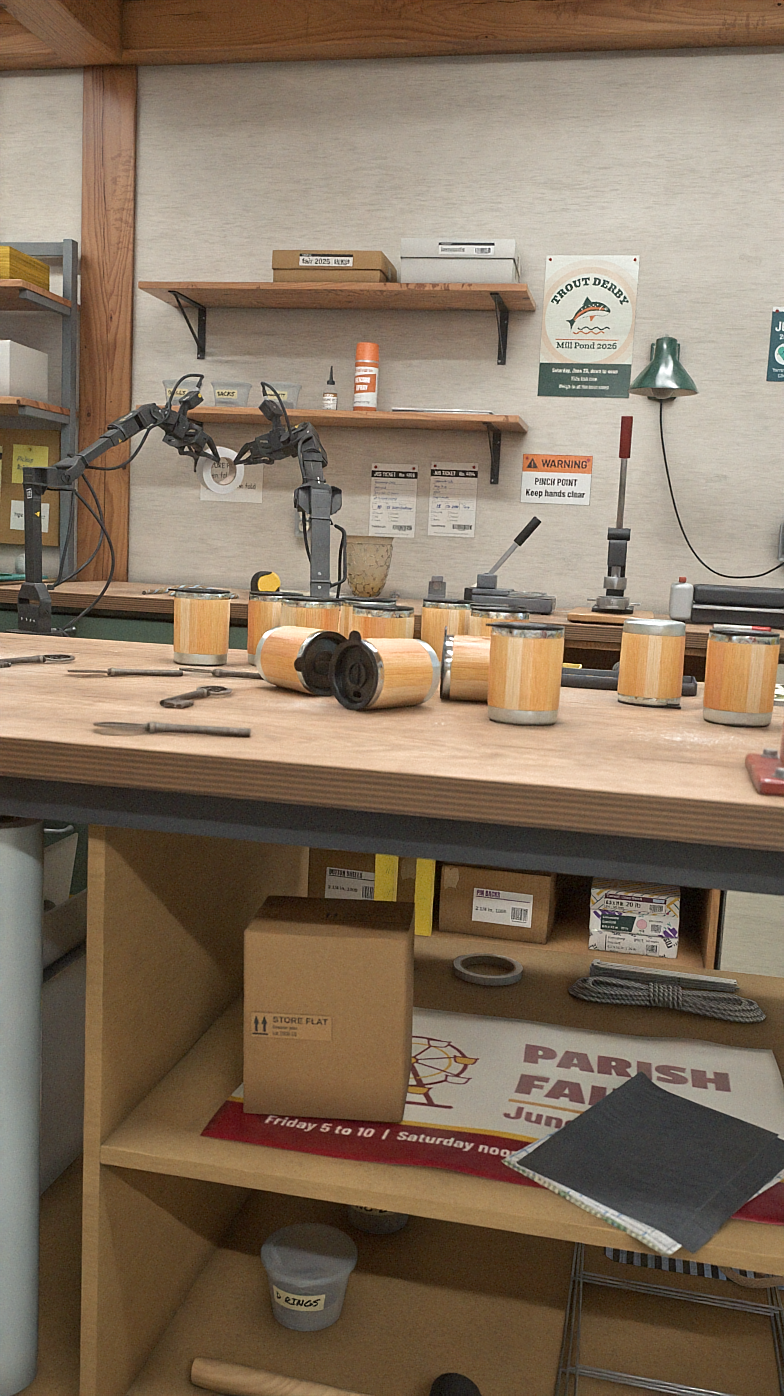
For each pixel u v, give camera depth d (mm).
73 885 3098
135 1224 1281
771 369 3261
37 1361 1316
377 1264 1548
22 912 1215
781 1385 1354
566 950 2917
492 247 3138
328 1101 1241
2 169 3651
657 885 2969
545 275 3355
